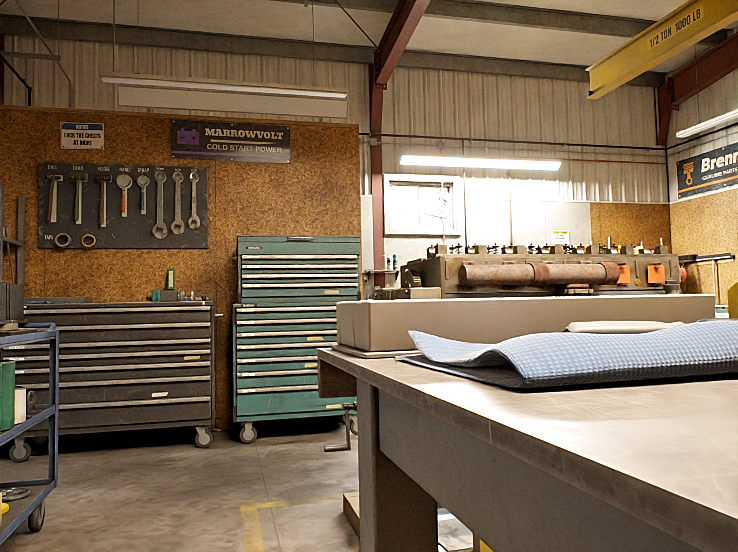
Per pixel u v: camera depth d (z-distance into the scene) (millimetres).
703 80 8257
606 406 194
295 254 4120
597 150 8790
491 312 419
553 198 8568
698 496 103
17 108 4237
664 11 7361
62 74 7066
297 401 4038
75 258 4267
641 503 114
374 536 417
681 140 8798
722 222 8067
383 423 408
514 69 8459
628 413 181
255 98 4648
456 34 7654
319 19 7196
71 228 4256
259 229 4599
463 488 272
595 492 128
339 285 4153
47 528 2508
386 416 400
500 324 421
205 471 3337
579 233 8617
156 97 4478
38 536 2417
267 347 3986
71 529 2487
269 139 4660
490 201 8304
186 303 3875
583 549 181
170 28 7272
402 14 6746
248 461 3535
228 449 3851
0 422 2051
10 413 2161
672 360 243
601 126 8846
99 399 3711
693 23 4466
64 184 4263
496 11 7137
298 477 3177
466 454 269
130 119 4421
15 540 2380
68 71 7087
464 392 232
